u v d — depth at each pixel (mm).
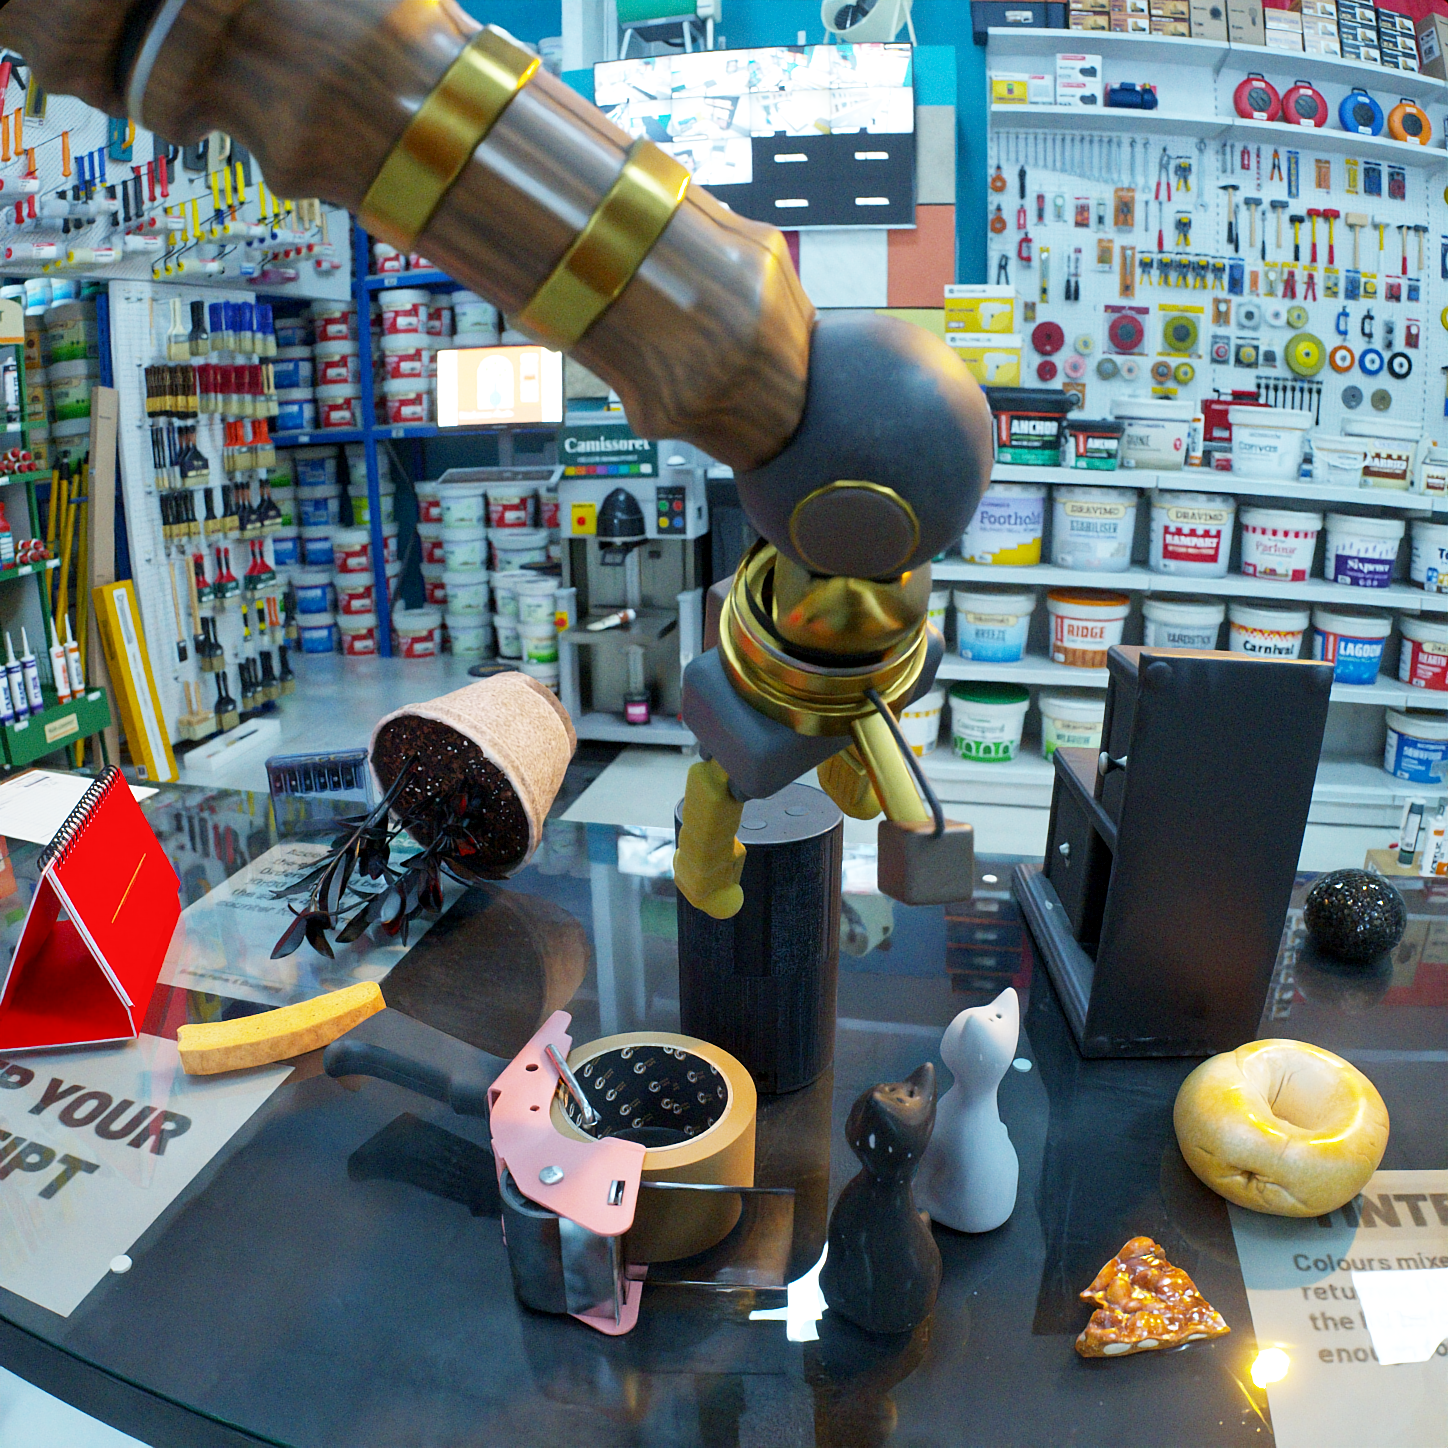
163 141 3538
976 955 688
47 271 3084
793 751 331
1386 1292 374
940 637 354
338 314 5445
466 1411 349
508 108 194
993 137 4918
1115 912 522
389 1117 524
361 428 5575
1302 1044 477
